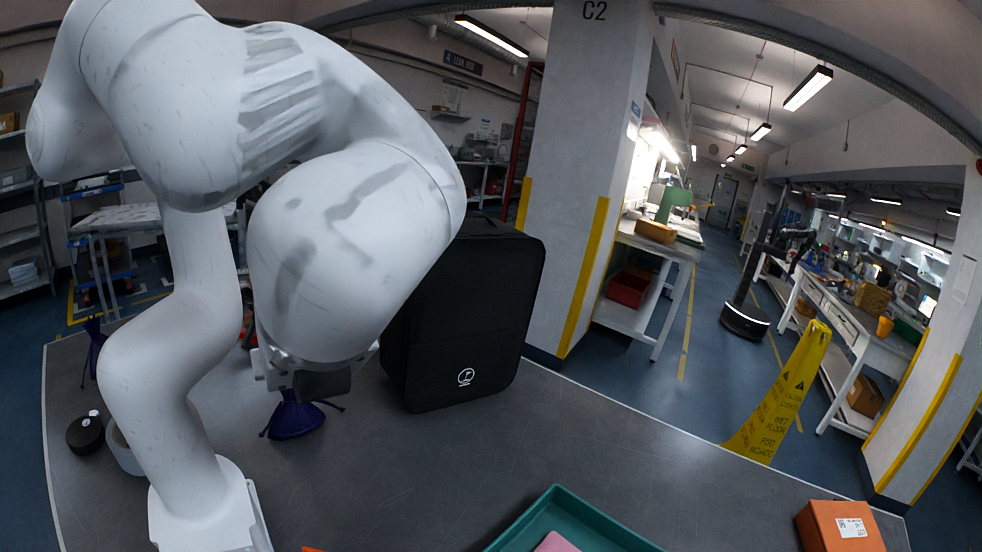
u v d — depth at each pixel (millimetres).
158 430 207
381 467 470
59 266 2010
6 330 1227
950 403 594
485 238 503
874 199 3794
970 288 536
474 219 595
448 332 541
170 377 219
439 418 582
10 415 792
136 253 2717
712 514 412
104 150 162
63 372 417
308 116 159
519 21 4358
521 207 2114
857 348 1486
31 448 752
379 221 129
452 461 501
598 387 2123
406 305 516
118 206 1174
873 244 4575
